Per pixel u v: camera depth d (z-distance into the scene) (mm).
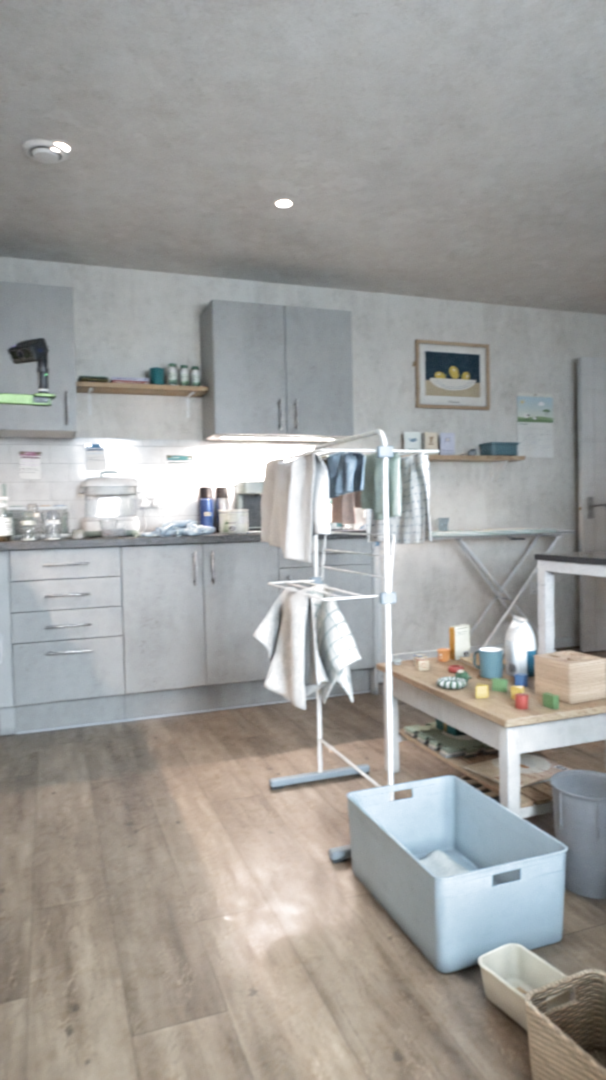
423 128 2536
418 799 2039
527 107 2418
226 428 3780
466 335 4661
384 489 2044
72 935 1690
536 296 4578
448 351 4603
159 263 3831
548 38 2065
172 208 3150
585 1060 1092
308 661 2194
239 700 3650
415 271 4049
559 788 1942
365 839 1848
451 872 1916
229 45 2065
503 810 1844
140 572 3396
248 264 3876
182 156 2696
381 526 2440
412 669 2597
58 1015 1418
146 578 3407
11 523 3371
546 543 4925
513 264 3969
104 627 3345
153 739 3163
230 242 3558
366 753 2918
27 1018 1412
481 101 2377
